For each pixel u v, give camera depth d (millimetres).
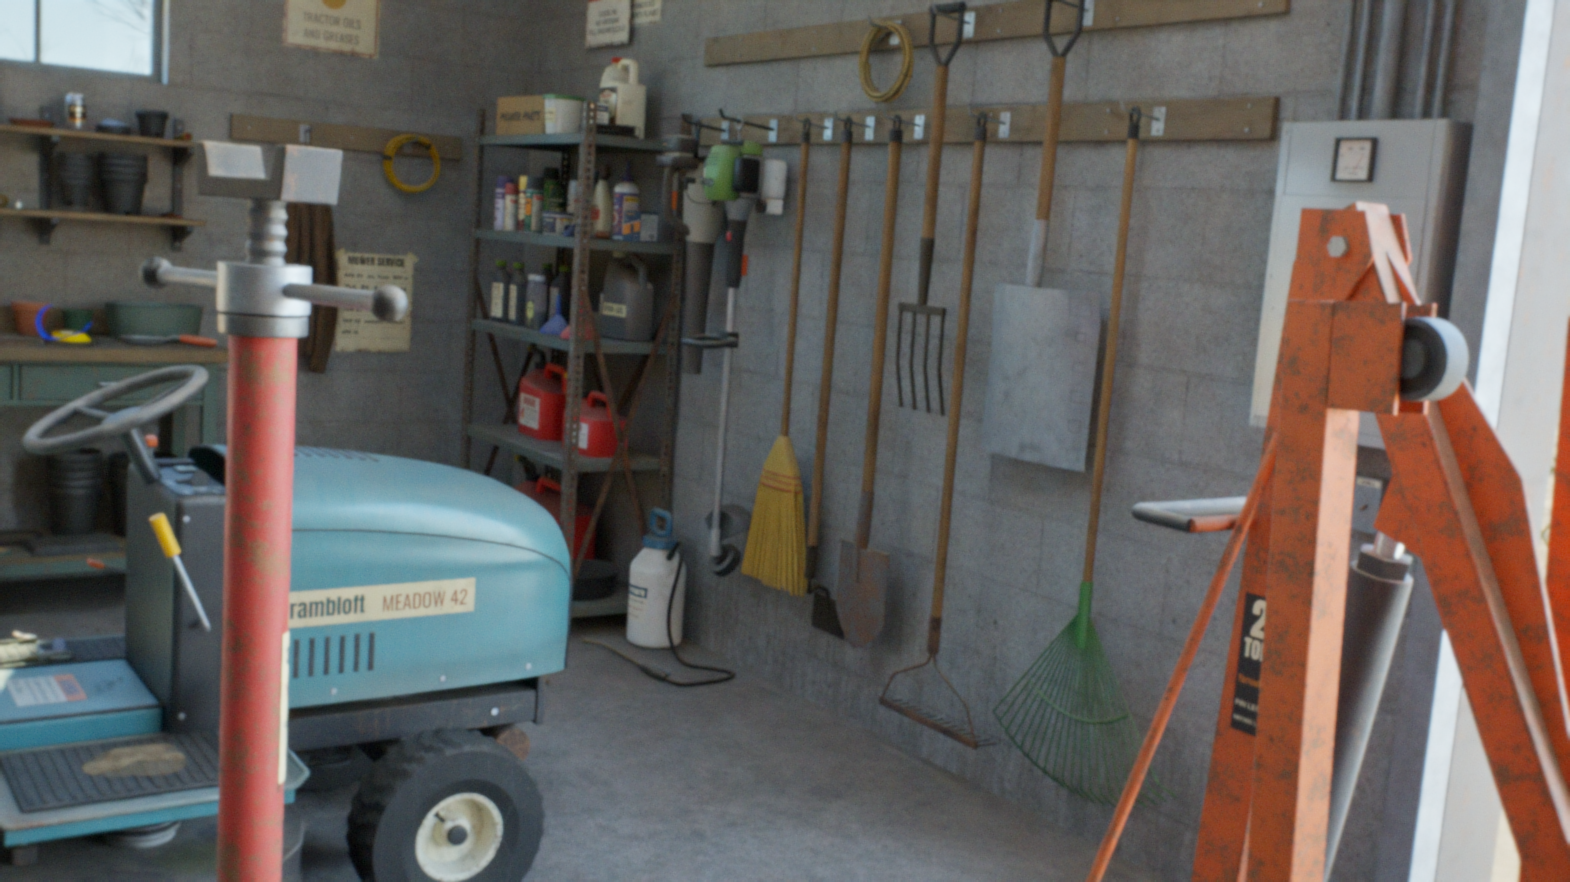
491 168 6083
